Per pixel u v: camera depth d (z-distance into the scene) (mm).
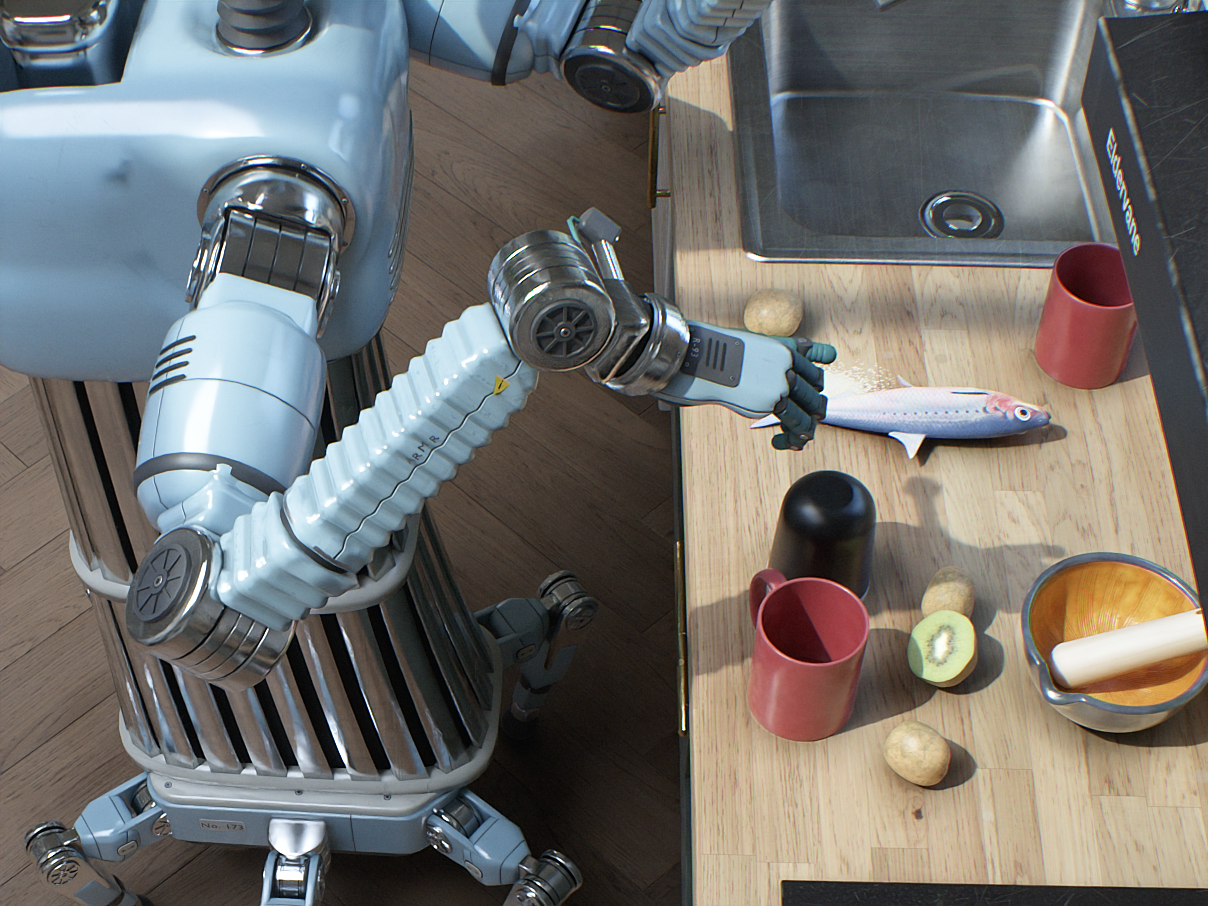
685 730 1643
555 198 3167
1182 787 1433
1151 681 1464
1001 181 2041
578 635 2452
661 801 2537
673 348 1221
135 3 1655
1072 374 1642
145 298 1619
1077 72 2043
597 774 2571
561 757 2591
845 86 2135
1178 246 722
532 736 2614
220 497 1382
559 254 1195
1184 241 721
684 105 1904
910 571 1569
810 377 1277
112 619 2099
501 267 1216
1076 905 1386
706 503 1630
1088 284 1650
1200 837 1409
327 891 2525
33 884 2582
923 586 1560
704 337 1243
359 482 1265
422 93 3349
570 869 2213
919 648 1497
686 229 1808
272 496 1323
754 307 1700
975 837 1433
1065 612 1495
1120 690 1467
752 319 1702
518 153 3237
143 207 1553
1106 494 1588
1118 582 1479
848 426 1646
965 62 2087
